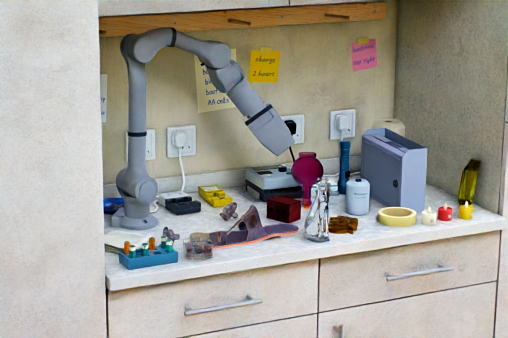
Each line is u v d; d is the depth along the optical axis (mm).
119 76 3226
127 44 2983
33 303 2682
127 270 2780
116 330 2790
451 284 3197
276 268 2942
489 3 3164
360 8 3483
